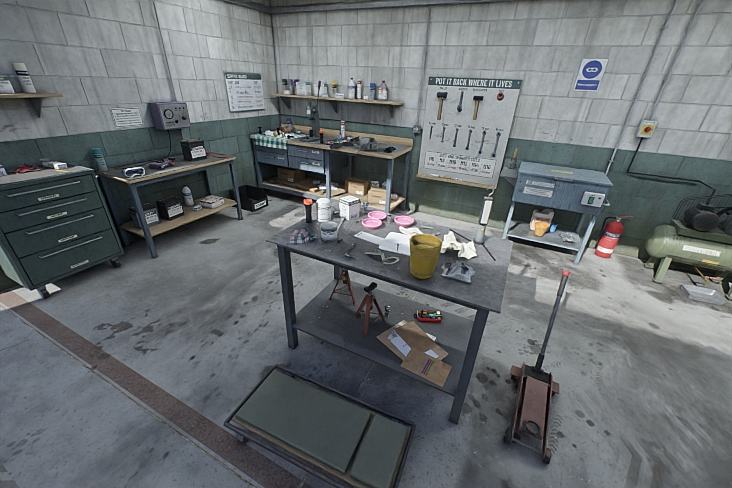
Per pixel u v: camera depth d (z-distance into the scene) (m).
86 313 2.330
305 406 1.636
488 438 1.624
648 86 2.876
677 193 3.089
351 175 4.621
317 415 1.595
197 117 3.649
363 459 1.402
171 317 2.328
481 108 3.538
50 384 1.799
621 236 3.449
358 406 1.671
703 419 1.767
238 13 3.802
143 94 3.093
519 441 1.577
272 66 4.472
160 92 3.228
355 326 2.020
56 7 2.418
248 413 1.590
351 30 3.852
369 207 3.990
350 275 2.923
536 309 2.585
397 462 1.409
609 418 1.750
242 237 3.518
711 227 2.692
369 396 1.812
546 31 3.041
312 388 1.732
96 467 1.434
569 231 3.606
